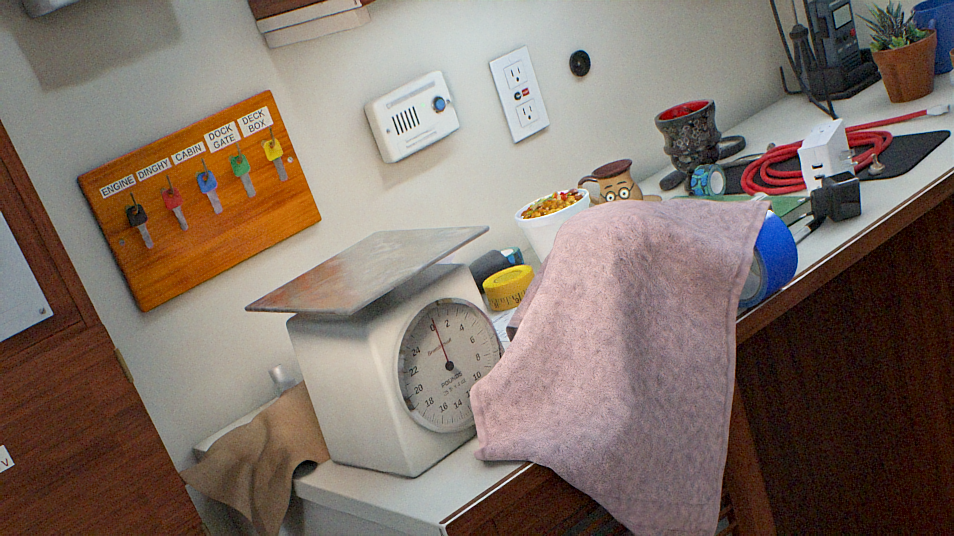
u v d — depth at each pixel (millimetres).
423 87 1652
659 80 1928
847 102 1927
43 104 1405
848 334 1854
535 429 1245
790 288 1371
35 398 1338
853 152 1539
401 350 1213
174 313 1541
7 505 1340
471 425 1284
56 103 1413
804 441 2047
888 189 1526
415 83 1647
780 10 2052
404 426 1241
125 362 1516
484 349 1290
